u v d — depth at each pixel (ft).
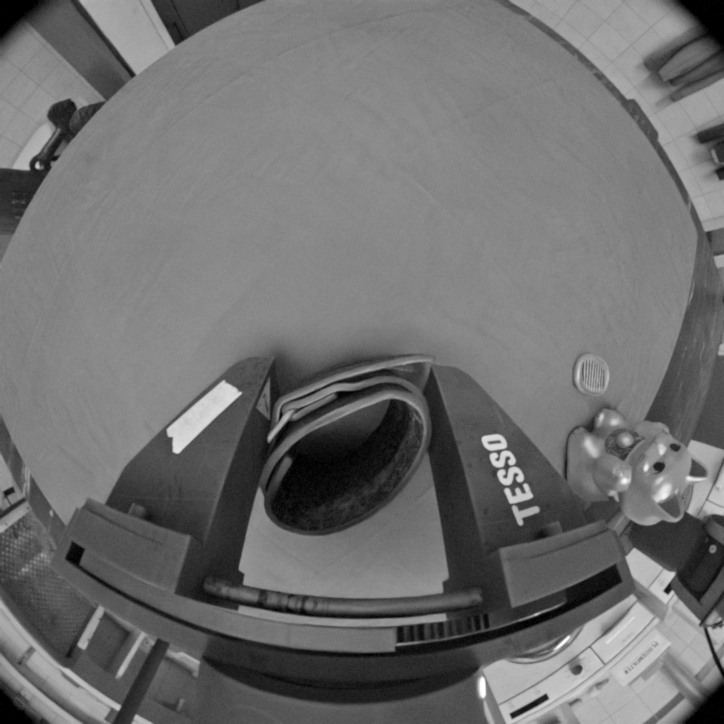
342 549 0.525
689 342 0.581
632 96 1.101
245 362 0.316
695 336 0.585
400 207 0.471
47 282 0.413
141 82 0.363
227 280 0.462
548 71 0.441
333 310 0.480
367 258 0.476
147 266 0.445
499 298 0.498
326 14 0.382
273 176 0.448
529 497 0.180
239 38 0.376
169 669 2.202
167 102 0.393
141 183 0.420
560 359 0.520
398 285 0.484
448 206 0.476
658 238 0.523
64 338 0.436
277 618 0.540
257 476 0.265
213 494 0.174
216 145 0.429
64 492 0.466
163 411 0.474
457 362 0.503
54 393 0.443
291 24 0.382
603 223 0.502
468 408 0.270
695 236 0.548
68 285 0.424
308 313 0.478
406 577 0.545
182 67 0.375
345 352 0.488
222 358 0.474
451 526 0.213
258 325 0.474
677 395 0.592
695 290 0.569
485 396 0.288
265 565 0.519
